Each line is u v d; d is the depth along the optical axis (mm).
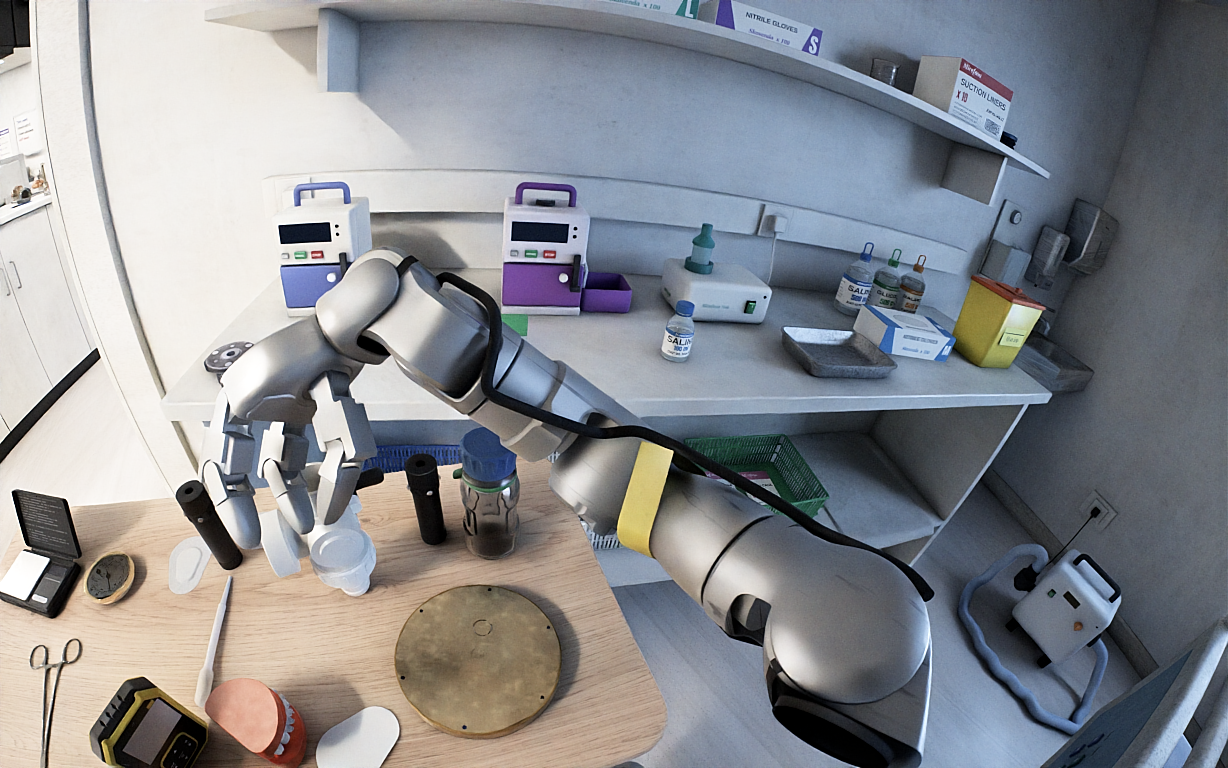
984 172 988
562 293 862
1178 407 1059
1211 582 832
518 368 260
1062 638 1075
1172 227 1013
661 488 265
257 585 384
